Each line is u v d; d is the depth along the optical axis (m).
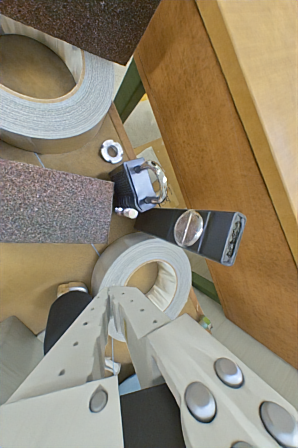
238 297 0.270
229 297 0.294
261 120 0.117
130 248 0.165
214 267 0.282
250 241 0.188
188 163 0.203
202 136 0.167
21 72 0.141
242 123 0.128
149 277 0.236
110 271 0.158
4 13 0.098
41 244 0.164
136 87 0.221
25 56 0.141
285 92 0.131
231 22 0.107
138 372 0.061
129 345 0.071
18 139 0.123
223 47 0.113
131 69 0.211
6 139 0.131
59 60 0.153
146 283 0.235
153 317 0.066
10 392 0.111
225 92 0.130
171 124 0.193
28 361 0.140
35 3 0.093
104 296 0.088
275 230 0.156
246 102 0.119
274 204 0.141
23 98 0.110
